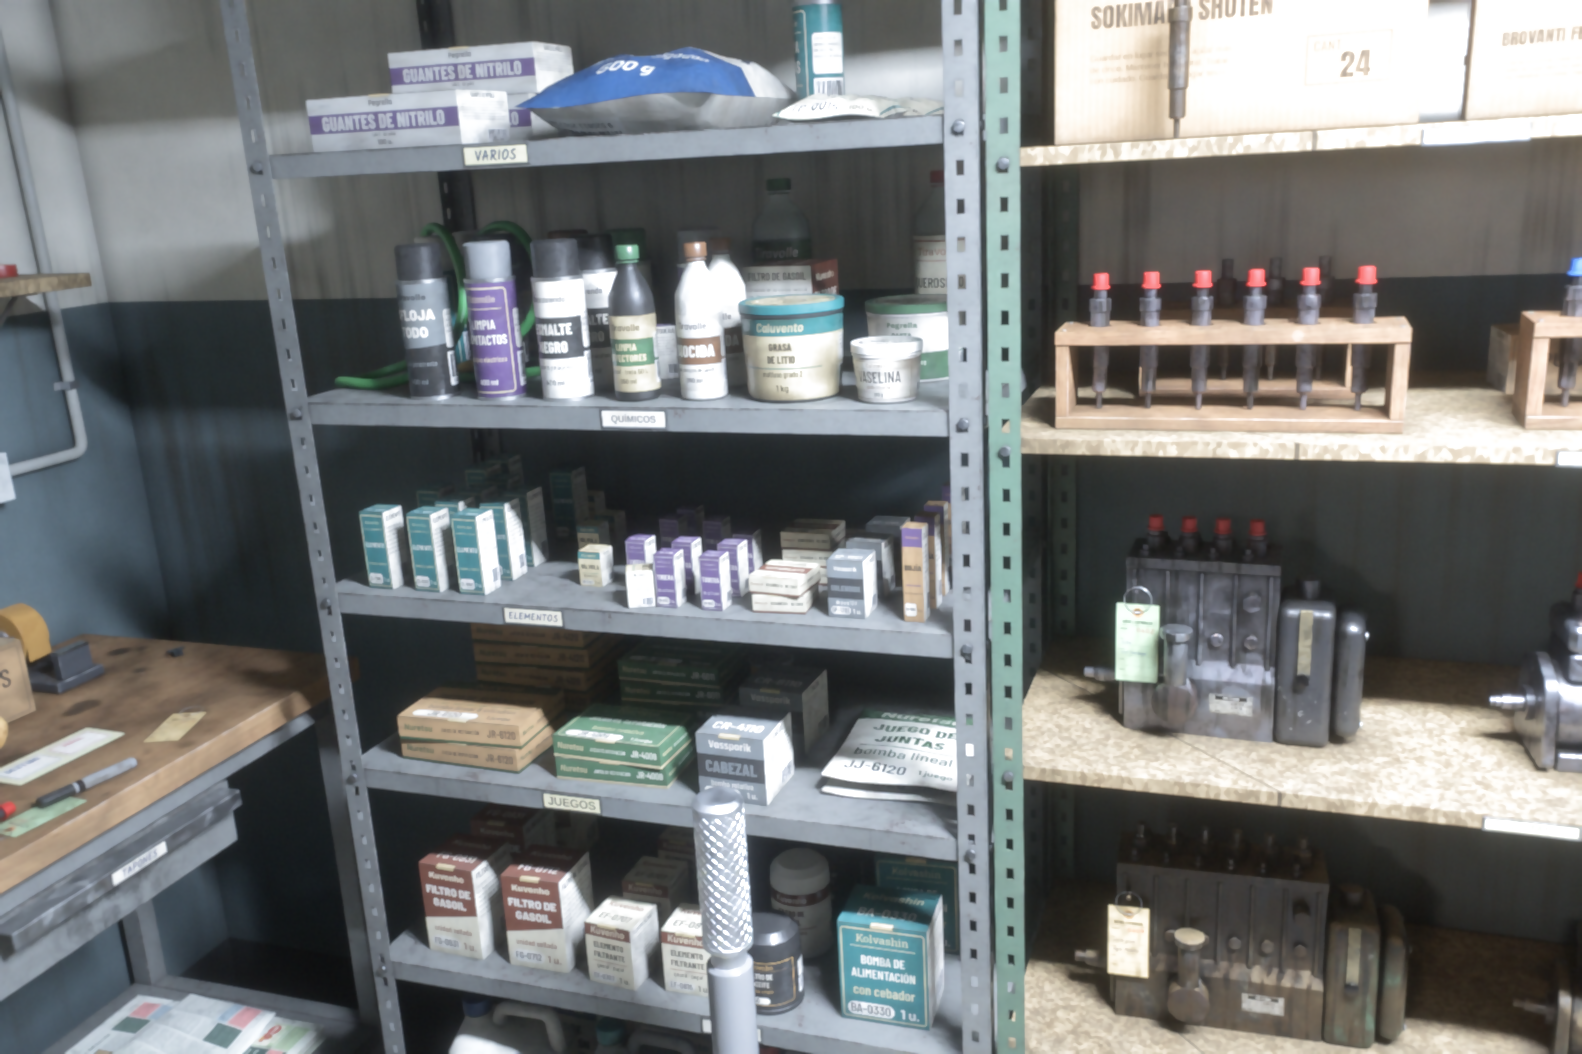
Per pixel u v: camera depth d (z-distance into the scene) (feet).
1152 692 5.450
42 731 6.559
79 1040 7.855
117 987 8.368
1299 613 5.136
